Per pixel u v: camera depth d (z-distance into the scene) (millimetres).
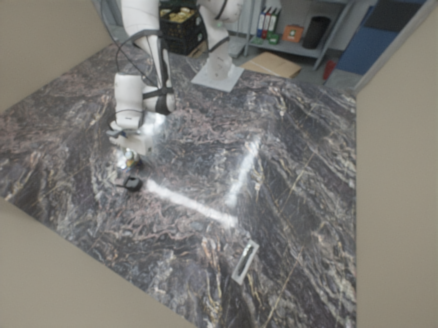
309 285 463
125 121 509
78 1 1028
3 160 726
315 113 821
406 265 360
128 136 577
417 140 444
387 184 484
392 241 409
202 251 516
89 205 606
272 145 725
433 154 391
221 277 479
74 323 255
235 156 700
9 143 778
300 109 840
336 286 461
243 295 456
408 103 521
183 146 737
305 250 509
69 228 565
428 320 295
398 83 600
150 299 443
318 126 775
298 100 876
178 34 2142
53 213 594
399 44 666
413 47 594
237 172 660
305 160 679
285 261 495
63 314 261
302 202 588
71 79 1047
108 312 315
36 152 744
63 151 743
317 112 825
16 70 893
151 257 512
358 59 1614
